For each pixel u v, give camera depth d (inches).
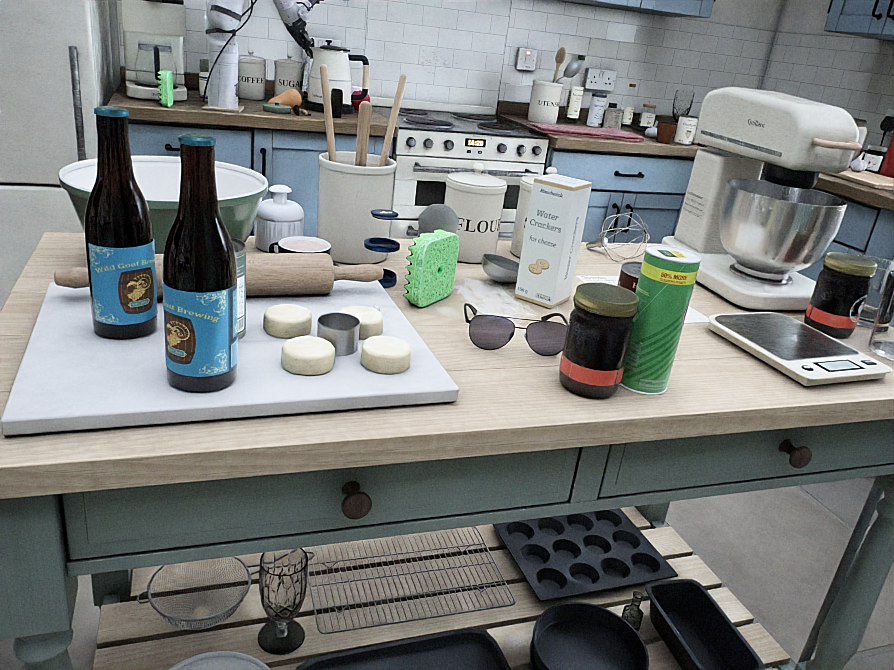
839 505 91.32
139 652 51.09
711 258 55.87
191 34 108.67
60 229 90.08
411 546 64.68
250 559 60.84
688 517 85.19
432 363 34.34
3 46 80.43
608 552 66.08
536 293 45.65
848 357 41.54
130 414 27.51
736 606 62.44
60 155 86.69
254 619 55.08
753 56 140.83
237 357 30.33
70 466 25.63
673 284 33.50
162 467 26.80
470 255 51.83
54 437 26.75
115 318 32.24
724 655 56.35
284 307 36.06
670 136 115.88
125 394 28.52
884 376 40.91
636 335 35.13
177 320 27.94
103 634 52.14
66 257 43.96
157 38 97.12
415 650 53.96
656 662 55.70
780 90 139.46
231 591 56.22
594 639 55.05
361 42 116.82
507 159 108.91
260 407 29.29
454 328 40.78
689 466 38.63
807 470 42.10
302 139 97.81
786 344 42.09
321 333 33.60
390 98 121.33
